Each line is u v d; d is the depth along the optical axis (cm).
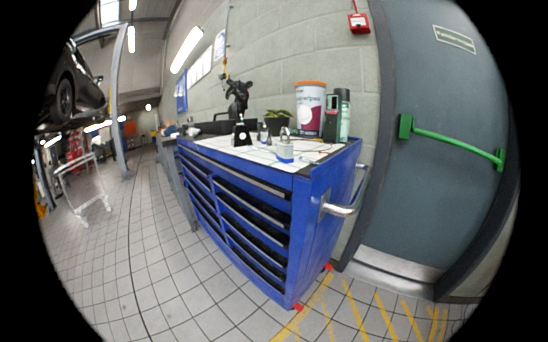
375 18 28.4
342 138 48.7
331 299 61.4
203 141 53.3
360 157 57.7
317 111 50.6
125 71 284.9
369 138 52.6
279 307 59.8
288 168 23.8
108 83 239.3
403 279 56.9
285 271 37.7
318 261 46.7
